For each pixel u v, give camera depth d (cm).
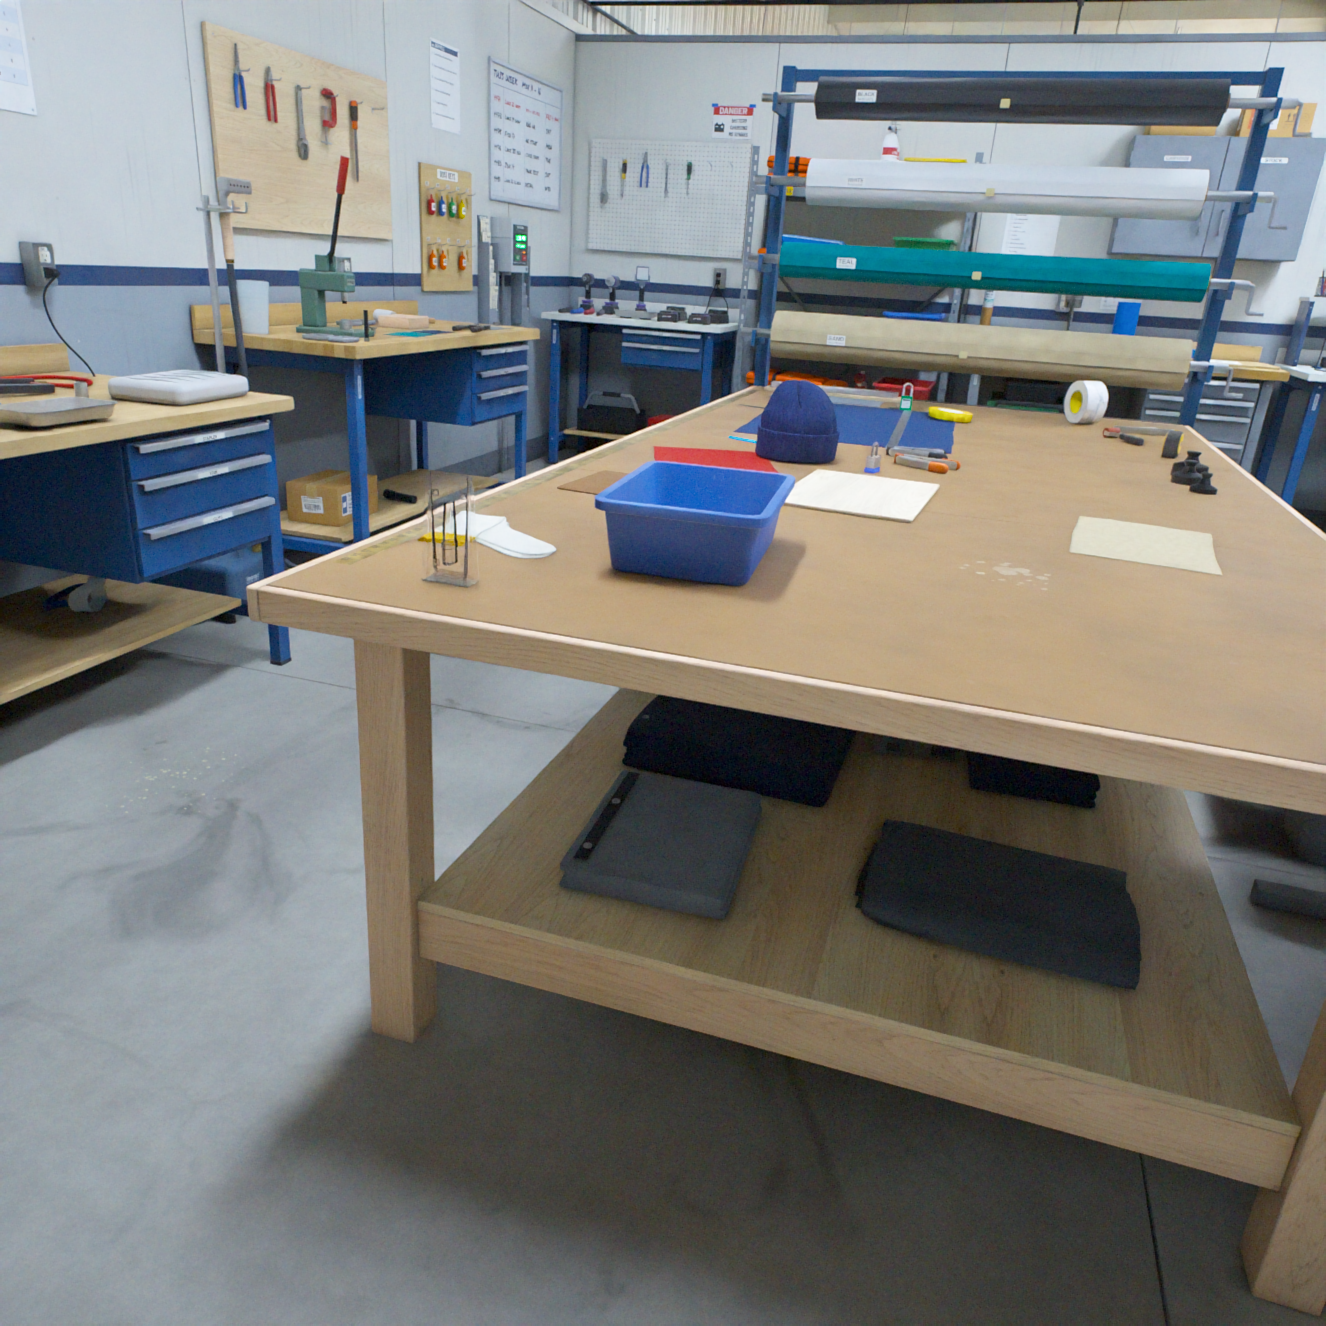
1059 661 128.3
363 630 133.3
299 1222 138.0
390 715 148.7
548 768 205.4
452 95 496.4
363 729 151.1
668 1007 153.3
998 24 1279.2
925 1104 164.1
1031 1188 150.4
